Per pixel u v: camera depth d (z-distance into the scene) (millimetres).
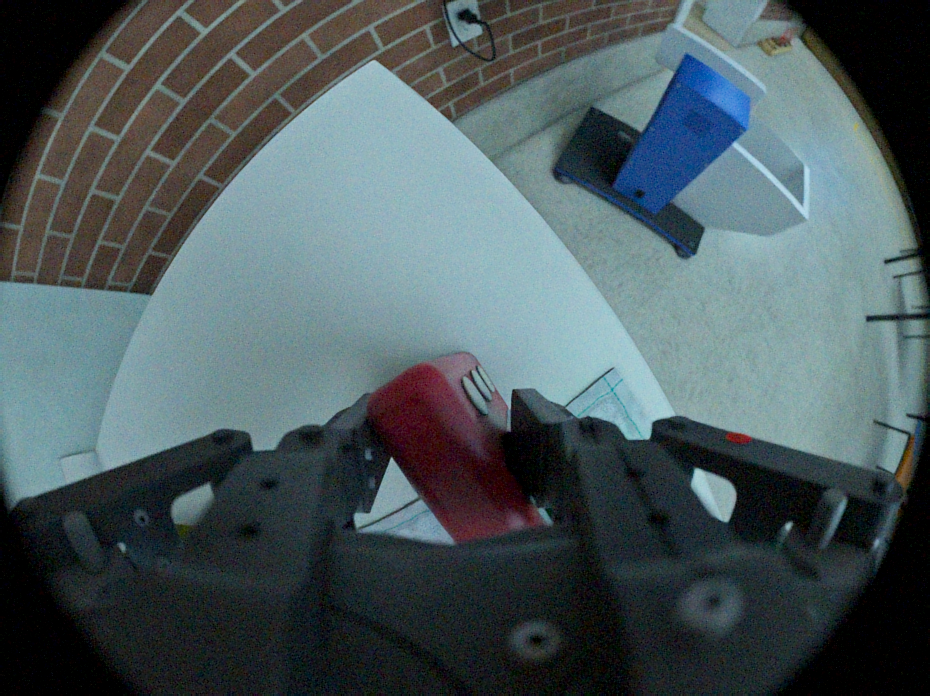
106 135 184
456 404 72
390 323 162
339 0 270
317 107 169
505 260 152
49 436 170
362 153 163
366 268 163
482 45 522
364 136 163
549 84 746
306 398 171
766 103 774
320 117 168
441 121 156
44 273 206
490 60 471
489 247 153
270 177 174
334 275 166
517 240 151
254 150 464
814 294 804
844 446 738
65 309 271
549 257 149
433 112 156
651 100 918
